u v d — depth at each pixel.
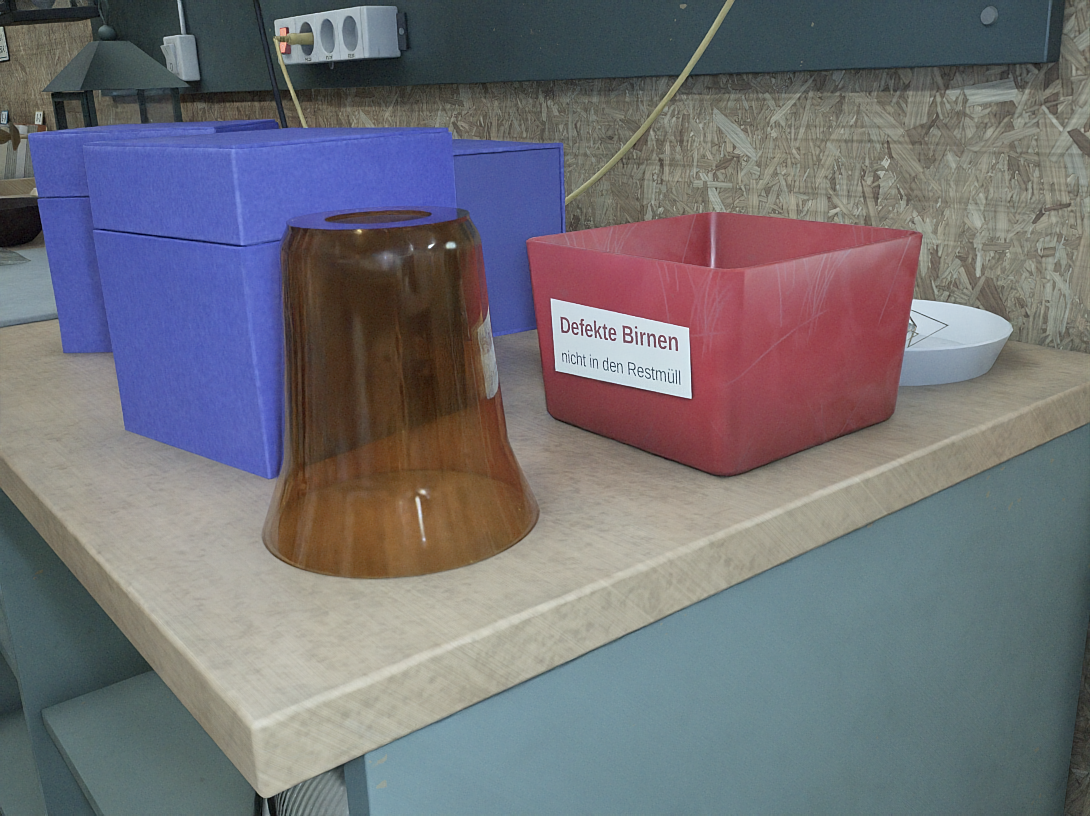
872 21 0.740
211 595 0.394
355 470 0.517
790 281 0.473
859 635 0.534
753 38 0.824
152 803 0.853
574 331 0.541
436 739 0.372
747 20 0.825
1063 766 0.742
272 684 0.334
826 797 0.548
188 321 0.519
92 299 0.761
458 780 0.383
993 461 0.563
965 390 0.609
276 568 0.414
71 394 0.667
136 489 0.503
